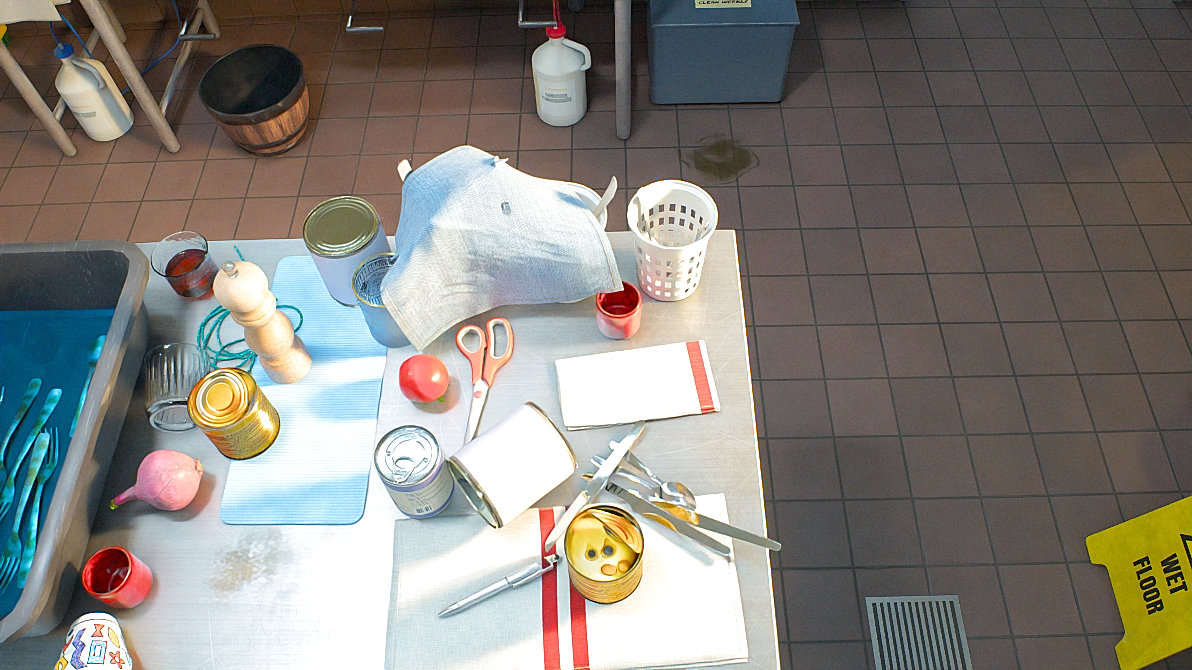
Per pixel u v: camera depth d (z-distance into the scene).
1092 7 2.907
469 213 1.059
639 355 1.161
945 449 2.061
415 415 1.133
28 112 2.785
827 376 2.175
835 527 1.968
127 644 0.984
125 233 2.493
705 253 1.258
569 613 0.989
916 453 2.058
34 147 2.697
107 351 1.050
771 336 2.242
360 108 2.734
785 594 1.891
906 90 2.708
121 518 1.067
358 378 1.161
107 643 0.928
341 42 2.907
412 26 2.939
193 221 2.508
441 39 2.898
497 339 1.191
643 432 1.110
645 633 0.974
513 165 2.583
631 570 0.929
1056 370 2.164
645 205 1.146
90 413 1.004
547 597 1.000
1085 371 2.160
